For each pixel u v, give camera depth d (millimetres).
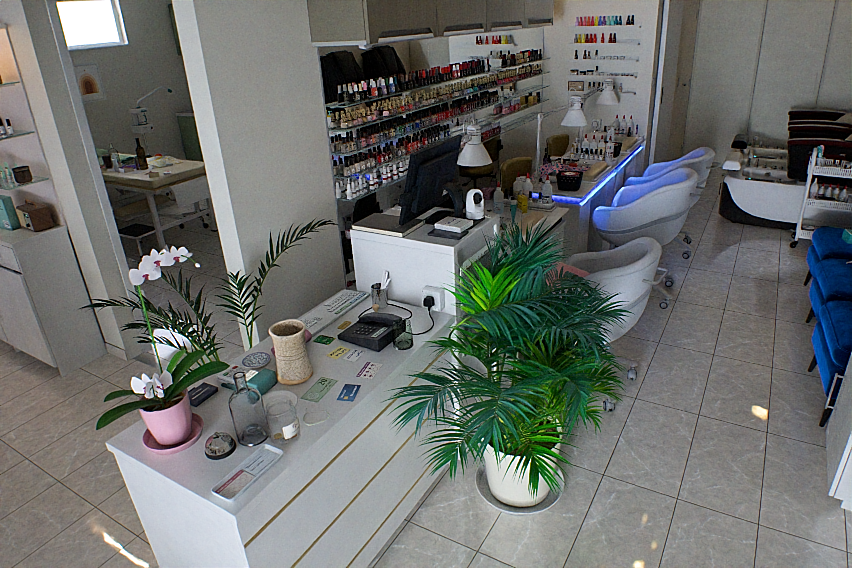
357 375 1853
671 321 3557
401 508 2140
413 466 2164
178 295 4263
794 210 4702
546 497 2313
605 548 2077
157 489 1556
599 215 3549
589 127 5054
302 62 2544
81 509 2355
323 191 2831
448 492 2373
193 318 3912
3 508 2366
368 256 2312
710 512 2193
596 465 2468
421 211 2318
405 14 2598
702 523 2148
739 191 4868
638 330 3480
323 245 2906
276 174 2536
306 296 2863
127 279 3331
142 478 1583
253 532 1436
